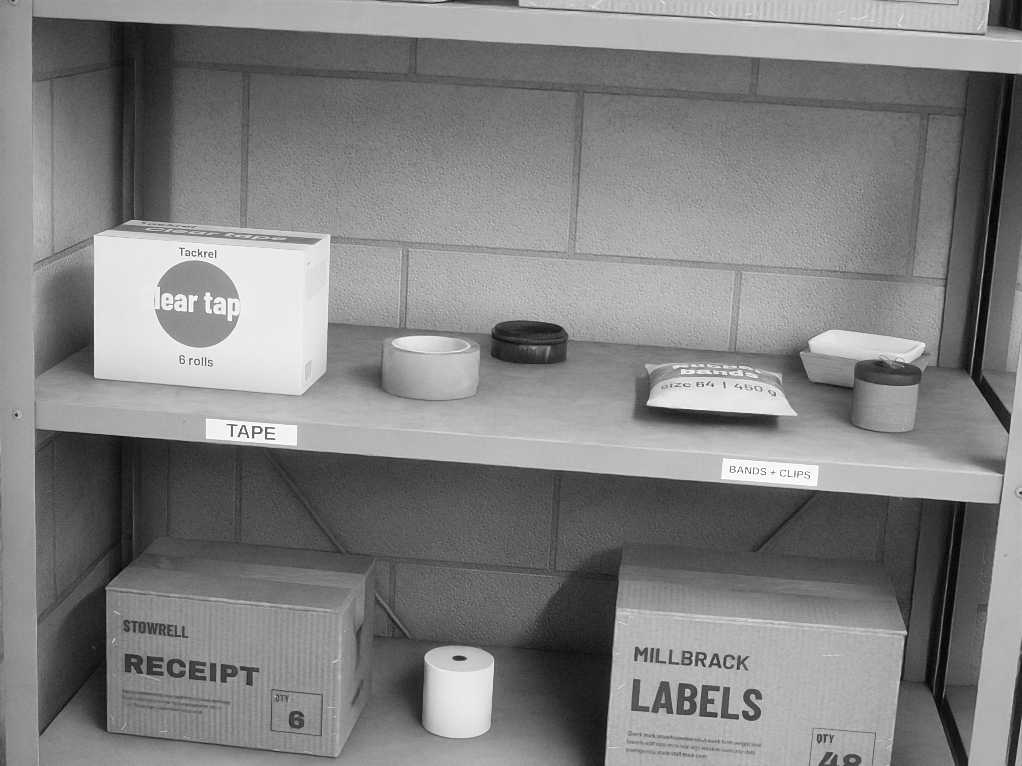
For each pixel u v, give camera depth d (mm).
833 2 1674
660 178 2119
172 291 1822
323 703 1912
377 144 2143
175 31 2136
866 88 2072
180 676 1926
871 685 1842
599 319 2164
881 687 1841
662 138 2108
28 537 1789
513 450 1721
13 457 1771
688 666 1857
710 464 1705
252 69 2137
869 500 2181
